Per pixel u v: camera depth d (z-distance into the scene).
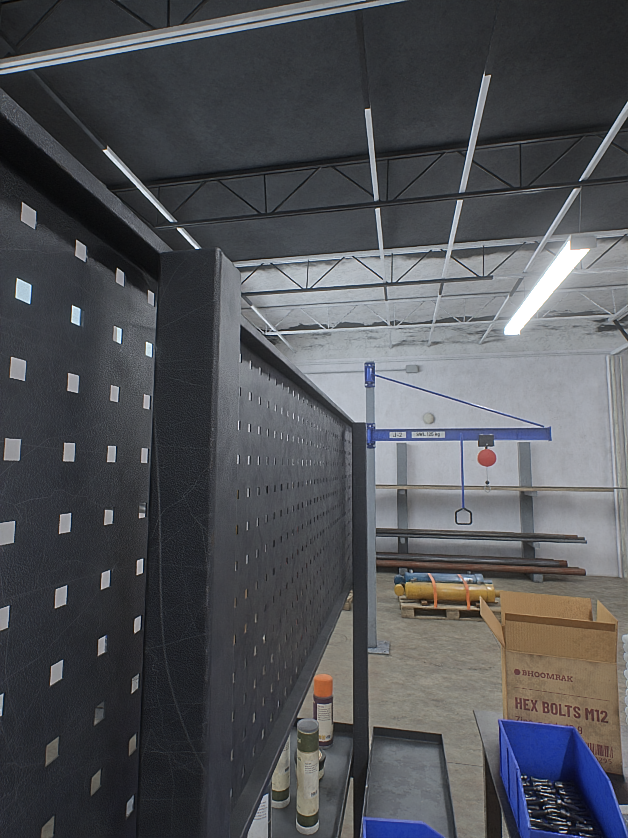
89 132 3.187
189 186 4.505
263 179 4.393
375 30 2.853
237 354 0.326
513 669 1.426
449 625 5.378
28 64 2.611
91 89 3.315
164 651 0.278
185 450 0.288
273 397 0.659
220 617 0.289
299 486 0.817
